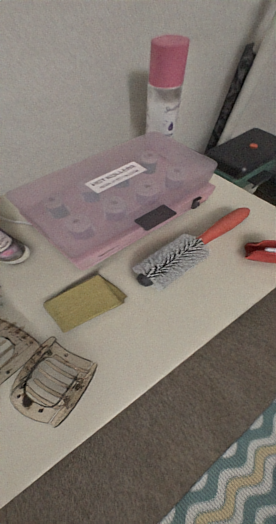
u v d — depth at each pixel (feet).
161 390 2.870
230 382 2.901
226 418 2.716
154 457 2.550
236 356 3.051
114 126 1.559
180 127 2.000
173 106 1.161
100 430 2.679
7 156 1.289
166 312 1.043
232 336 3.179
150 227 1.012
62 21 0.938
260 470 2.474
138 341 0.983
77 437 0.822
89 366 0.937
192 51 1.422
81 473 2.493
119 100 1.410
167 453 2.565
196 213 1.331
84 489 2.429
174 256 1.039
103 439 2.636
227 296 1.077
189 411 2.756
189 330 1.002
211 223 1.293
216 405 2.782
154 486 2.432
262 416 2.715
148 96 1.149
